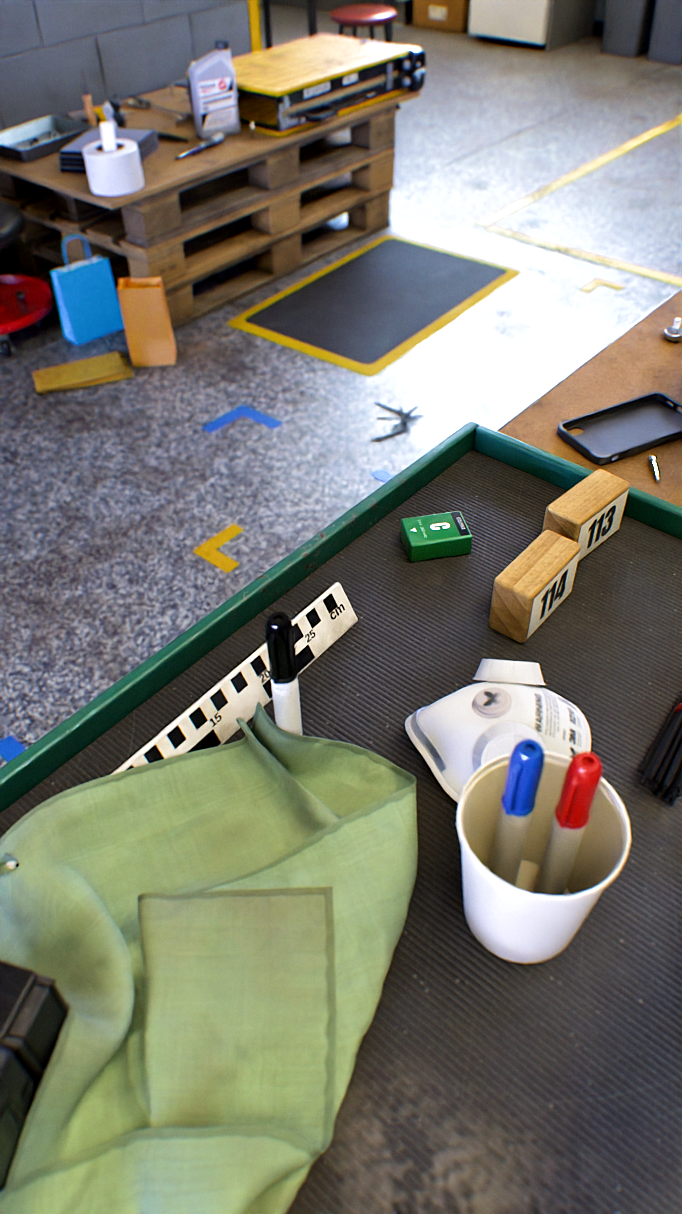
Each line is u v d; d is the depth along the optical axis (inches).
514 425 40.76
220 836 21.34
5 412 99.24
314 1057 17.36
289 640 19.38
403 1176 16.19
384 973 18.55
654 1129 16.64
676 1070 17.38
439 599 27.23
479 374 102.79
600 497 27.52
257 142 110.63
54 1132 16.24
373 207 131.04
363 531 29.67
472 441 32.84
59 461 92.01
